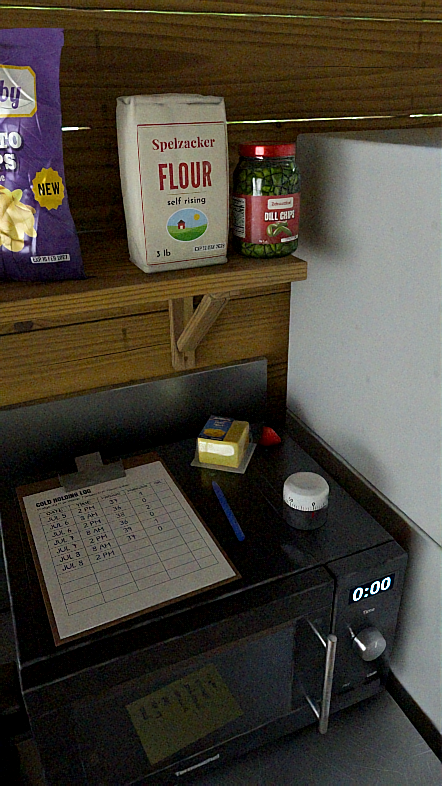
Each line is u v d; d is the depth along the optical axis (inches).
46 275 26.85
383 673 33.78
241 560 29.49
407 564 33.01
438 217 25.74
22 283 27.13
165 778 29.52
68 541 30.65
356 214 31.12
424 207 26.41
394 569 29.89
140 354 38.71
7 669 28.84
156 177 26.22
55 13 29.05
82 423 38.26
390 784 30.57
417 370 29.01
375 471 34.18
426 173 25.89
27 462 37.85
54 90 23.70
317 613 28.83
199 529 31.32
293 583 28.15
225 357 41.47
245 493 34.40
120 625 26.00
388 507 33.66
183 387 40.21
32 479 35.99
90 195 33.29
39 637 25.50
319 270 35.58
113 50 30.73
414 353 28.97
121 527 31.57
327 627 29.66
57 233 25.78
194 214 27.63
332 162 32.21
